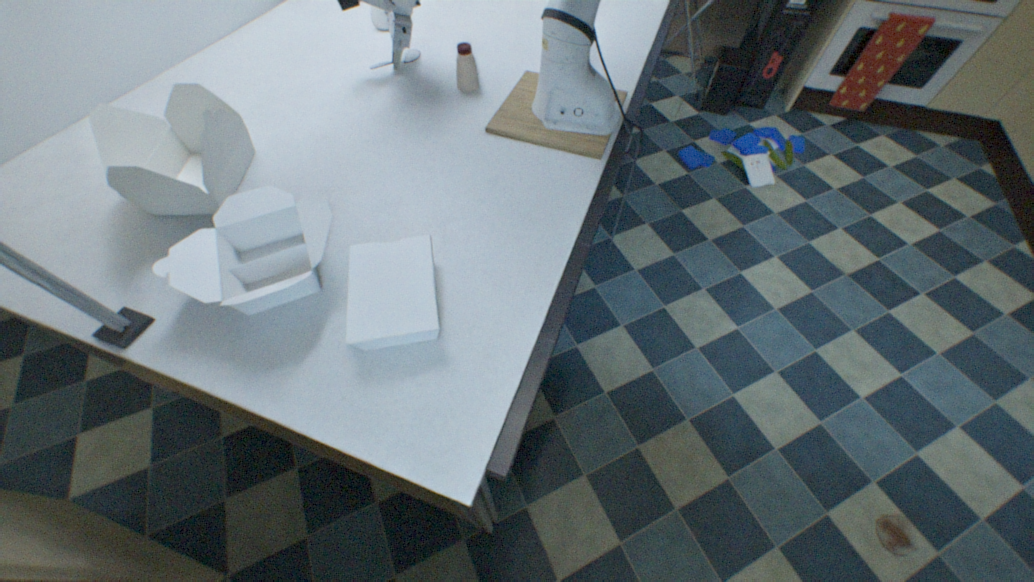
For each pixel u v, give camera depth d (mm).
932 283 1718
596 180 916
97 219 828
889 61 2032
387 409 617
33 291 728
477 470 570
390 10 1039
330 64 1186
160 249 787
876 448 1334
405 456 580
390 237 812
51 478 1254
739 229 1880
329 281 750
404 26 1022
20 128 926
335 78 1144
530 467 1287
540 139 973
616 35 1314
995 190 2050
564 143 966
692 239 1841
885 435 1359
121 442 1314
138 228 816
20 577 592
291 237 808
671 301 1650
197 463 1280
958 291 1697
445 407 621
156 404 1384
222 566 1132
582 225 842
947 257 1800
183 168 916
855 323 1602
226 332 687
